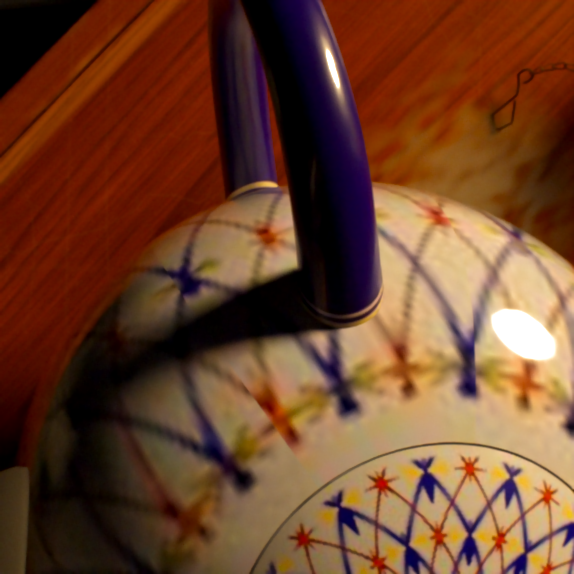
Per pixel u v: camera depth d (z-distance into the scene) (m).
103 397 0.120
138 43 0.227
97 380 0.123
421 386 0.111
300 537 0.105
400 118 0.242
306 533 0.105
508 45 0.245
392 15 0.238
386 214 0.131
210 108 0.232
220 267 0.125
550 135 0.250
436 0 0.240
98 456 0.116
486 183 0.247
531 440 0.112
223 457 0.109
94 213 0.230
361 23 0.237
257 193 0.155
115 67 0.227
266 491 0.107
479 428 0.110
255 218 0.135
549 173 0.251
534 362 0.117
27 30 0.644
